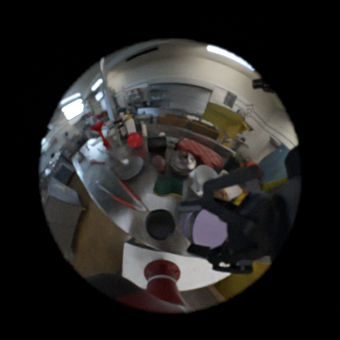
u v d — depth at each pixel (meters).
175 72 0.831
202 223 0.132
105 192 0.213
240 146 2.116
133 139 0.308
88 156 0.320
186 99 1.681
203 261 0.187
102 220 0.698
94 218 0.659
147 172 0.288
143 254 0.203
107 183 0.235
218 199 0.065
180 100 1.777
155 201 0.228
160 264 0.175
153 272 0.127
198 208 0.065
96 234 0.520
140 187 0.249
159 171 0.296
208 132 0.447
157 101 1.993
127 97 1.846
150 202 0.224
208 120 0.865
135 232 0.162
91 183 0.217
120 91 1.476
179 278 0.125
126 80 1.014
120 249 0.532
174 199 0.238
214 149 0.413
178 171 0.251
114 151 0.353
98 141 0.436
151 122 0.518
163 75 0.979
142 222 0.184
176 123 0.488
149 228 0.101
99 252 0.353
